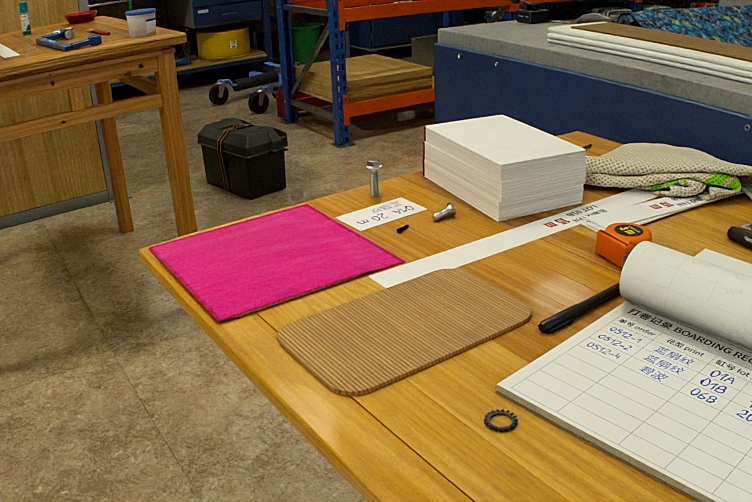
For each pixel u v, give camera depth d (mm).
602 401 549
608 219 874
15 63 1531
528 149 916
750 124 1008
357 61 3823
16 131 1608
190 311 736
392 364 616
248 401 1663
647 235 772
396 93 3548
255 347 655
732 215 890
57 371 1782
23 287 2220
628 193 969
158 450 1504
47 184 2727
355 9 3230
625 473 484
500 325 667
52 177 2730
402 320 682
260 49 5670
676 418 523
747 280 594
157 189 3004
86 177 2809
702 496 448
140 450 1504
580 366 594
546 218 899
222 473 1439
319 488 1395
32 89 1597
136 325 1990
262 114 4066
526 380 581
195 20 4607
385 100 3494
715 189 921
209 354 1848
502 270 776
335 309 705
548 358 608
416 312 694
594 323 655
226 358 1830
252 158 2779
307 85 3693
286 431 1560
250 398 1673
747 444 487
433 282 748
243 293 740
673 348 609
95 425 1582
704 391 550
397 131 3641
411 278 766
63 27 2123
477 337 650
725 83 1072
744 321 576
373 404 573
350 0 3795
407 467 504
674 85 1124
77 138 2734
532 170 888
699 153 1027
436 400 575
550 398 557
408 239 857
